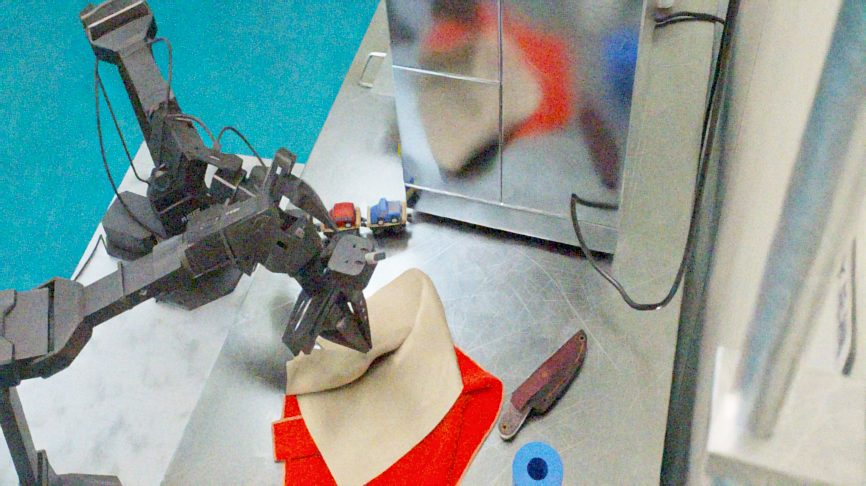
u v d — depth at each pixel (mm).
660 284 1279
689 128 1453
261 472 1160
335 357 1182
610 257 1314
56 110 2802
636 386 1187
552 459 1068
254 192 1179
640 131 1458
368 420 1163
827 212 279
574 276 1300
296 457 1160
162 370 1510
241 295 1589
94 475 1396
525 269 1315
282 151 1162
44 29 3052
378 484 1133
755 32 1261
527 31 1095
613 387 1189
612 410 1170
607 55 1079
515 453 1146
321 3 3007
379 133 1506
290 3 3021
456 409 1172
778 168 791
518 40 1108
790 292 308
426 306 1219
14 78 2911
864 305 415
